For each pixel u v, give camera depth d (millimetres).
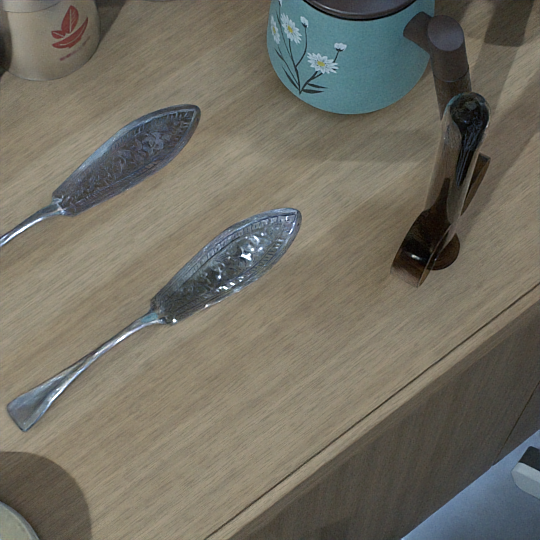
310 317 803
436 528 1488
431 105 850
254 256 814
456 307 806
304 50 794
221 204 826
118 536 759
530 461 675
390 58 792
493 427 1228
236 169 834
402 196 829
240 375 791
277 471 772
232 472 772
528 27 869
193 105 848
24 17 788
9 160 834
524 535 1486
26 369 790
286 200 827
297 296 807
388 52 786
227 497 767
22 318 801
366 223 823
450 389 948
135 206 825
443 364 794
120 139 839
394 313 804
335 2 749
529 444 1520
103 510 764
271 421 782
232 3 872
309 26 773
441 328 801
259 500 767
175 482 769
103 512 763
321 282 810
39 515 762
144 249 816
